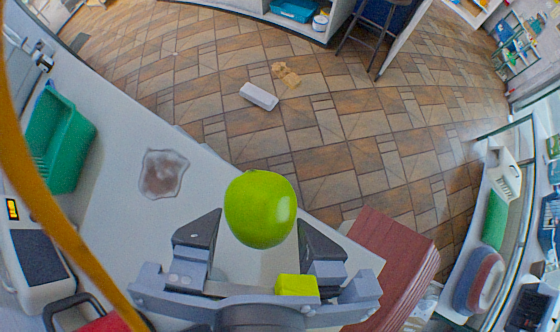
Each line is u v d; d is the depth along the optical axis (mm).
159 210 261
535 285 298
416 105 1271
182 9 1433
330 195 1167
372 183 1179
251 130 1223
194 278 101
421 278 661
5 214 116
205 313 94
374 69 1310
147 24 1415
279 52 1319
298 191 1169
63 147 202
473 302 710
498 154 1052
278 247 256
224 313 88
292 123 1231
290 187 171
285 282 104
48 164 258
